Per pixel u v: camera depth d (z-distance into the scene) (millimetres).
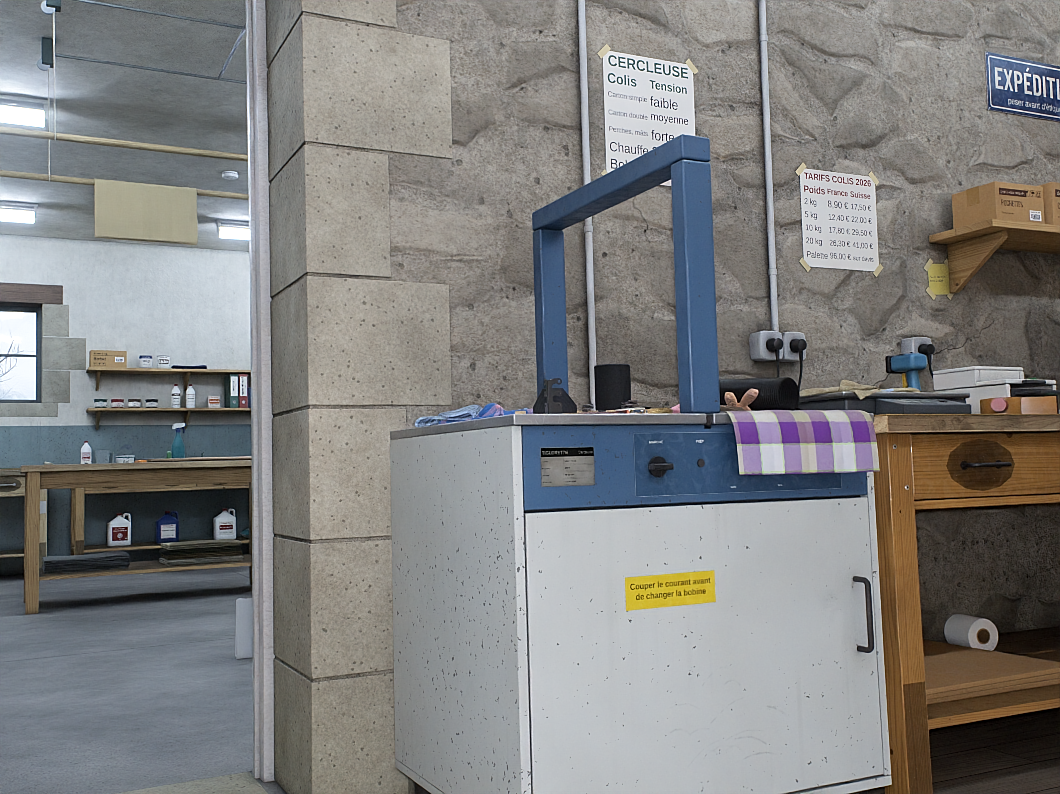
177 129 6659
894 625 2265
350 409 2483
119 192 5361
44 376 9401
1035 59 3678
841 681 2112
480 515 1949
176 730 3288
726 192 3037
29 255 9427
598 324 2811
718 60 3060
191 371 9665
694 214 2041
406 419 2547
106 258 9709
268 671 2727
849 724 2112
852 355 3205
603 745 1860
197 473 6873
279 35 2711
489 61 2724
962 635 3028
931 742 2908
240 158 4957
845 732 2106
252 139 2863
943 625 3285
